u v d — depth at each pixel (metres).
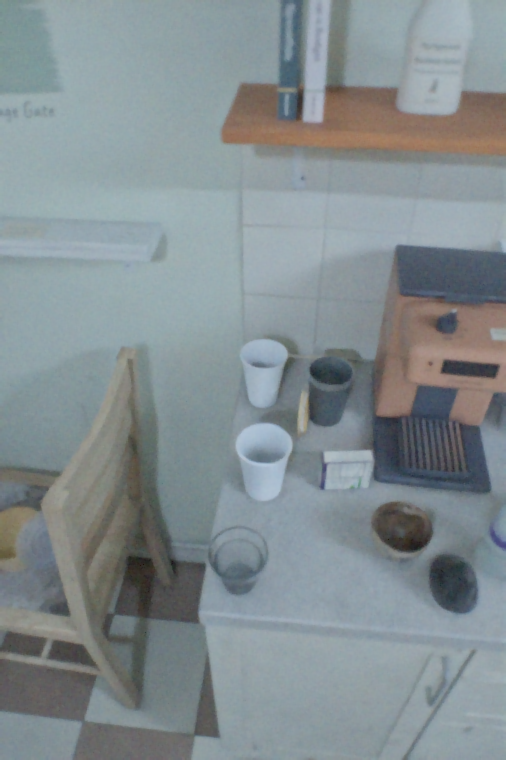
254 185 1.006
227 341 1.260
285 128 0.742
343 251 1.075
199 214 1.063
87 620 1.197
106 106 0.947
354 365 1.238
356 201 1.007
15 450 1.602
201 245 1.106
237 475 1.021
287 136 0.739
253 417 1.125
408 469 0.977
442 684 0.883
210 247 1.107
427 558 0.899
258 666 1.000
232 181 1.013
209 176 1.011
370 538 0.926
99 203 1.067
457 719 1.075
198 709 1.560
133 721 1.537
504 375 0.819
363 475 0.973
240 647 0.953
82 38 0.880
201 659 1.659
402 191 0.986
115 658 1.390
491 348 0.810
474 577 0.794
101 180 1.036
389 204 1.005
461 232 1.025
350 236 1.053
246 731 1.254
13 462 1.641
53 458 1.608
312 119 0.760
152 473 1.608
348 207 1.016
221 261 1.126
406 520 0.916
